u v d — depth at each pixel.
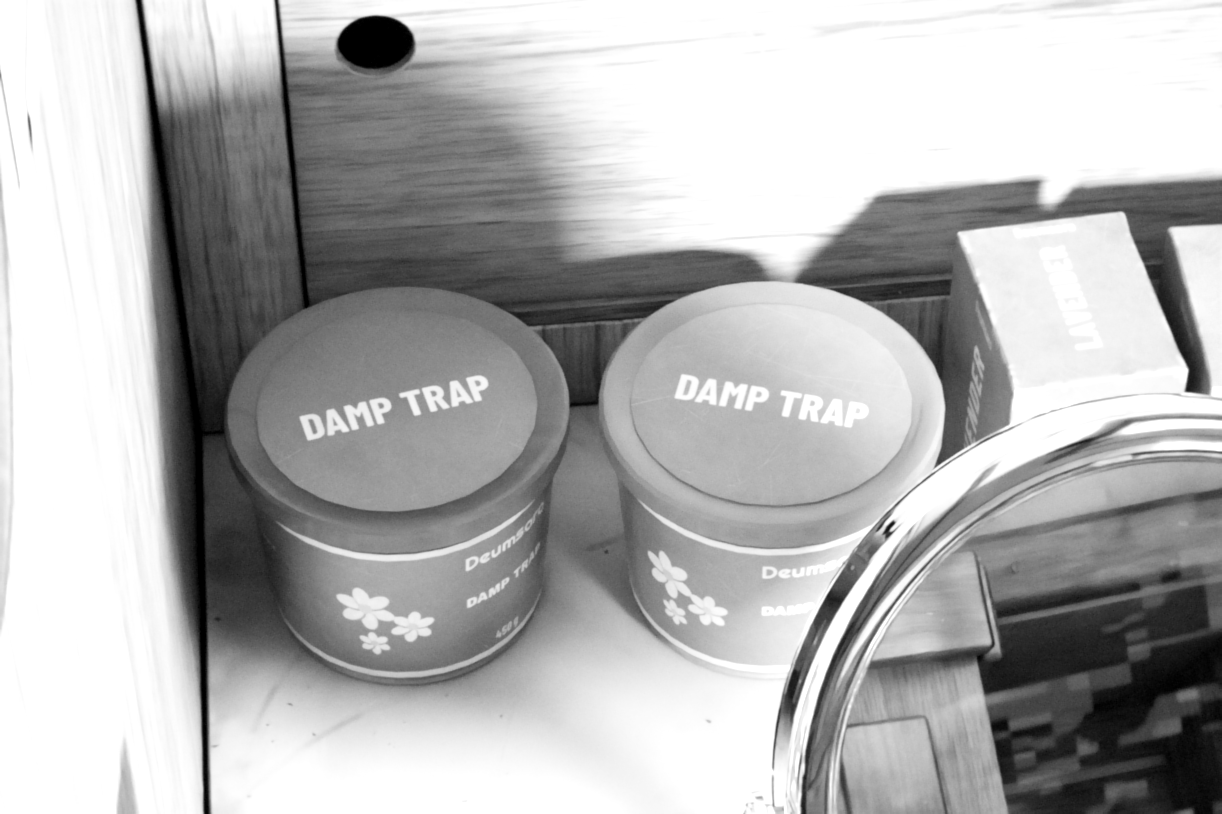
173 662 0.959
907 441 1.030
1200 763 0.785
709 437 1.031
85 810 0.671
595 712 1.064
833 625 0.760
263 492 1.015
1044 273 1.051
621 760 1.051
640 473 1.019
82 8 0.816
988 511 0.757
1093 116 1.091
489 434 1.032
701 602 1.047
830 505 1.012
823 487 1.016
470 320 1.067
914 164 1.098
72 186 0.750
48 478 0.649
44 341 0.661
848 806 0.773
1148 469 0.764
